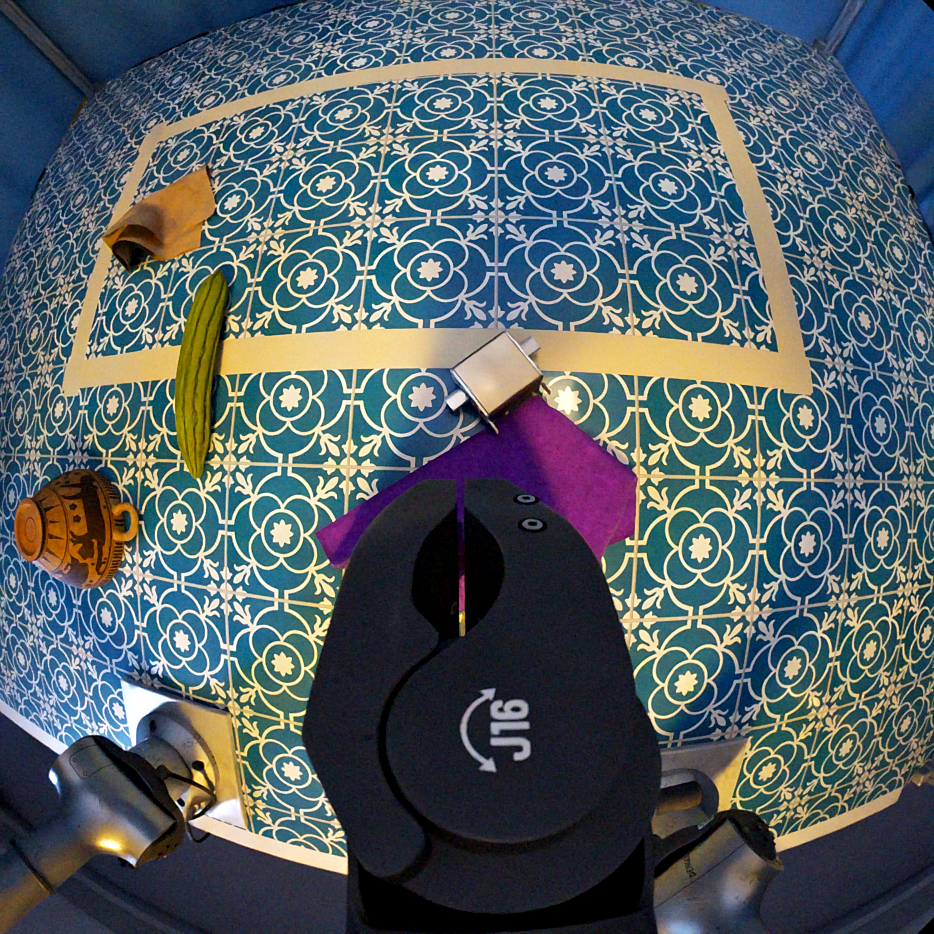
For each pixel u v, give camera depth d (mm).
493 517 126
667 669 307
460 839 53
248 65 415
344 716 70
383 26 399
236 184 386
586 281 341
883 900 705
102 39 366
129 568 357
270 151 387
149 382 372
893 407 301
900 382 302
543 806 55
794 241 326
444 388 343
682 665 306
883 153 321
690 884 171
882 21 194
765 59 349
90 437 375
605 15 374
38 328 405
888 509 294
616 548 320
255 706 333
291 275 366
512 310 344
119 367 378
